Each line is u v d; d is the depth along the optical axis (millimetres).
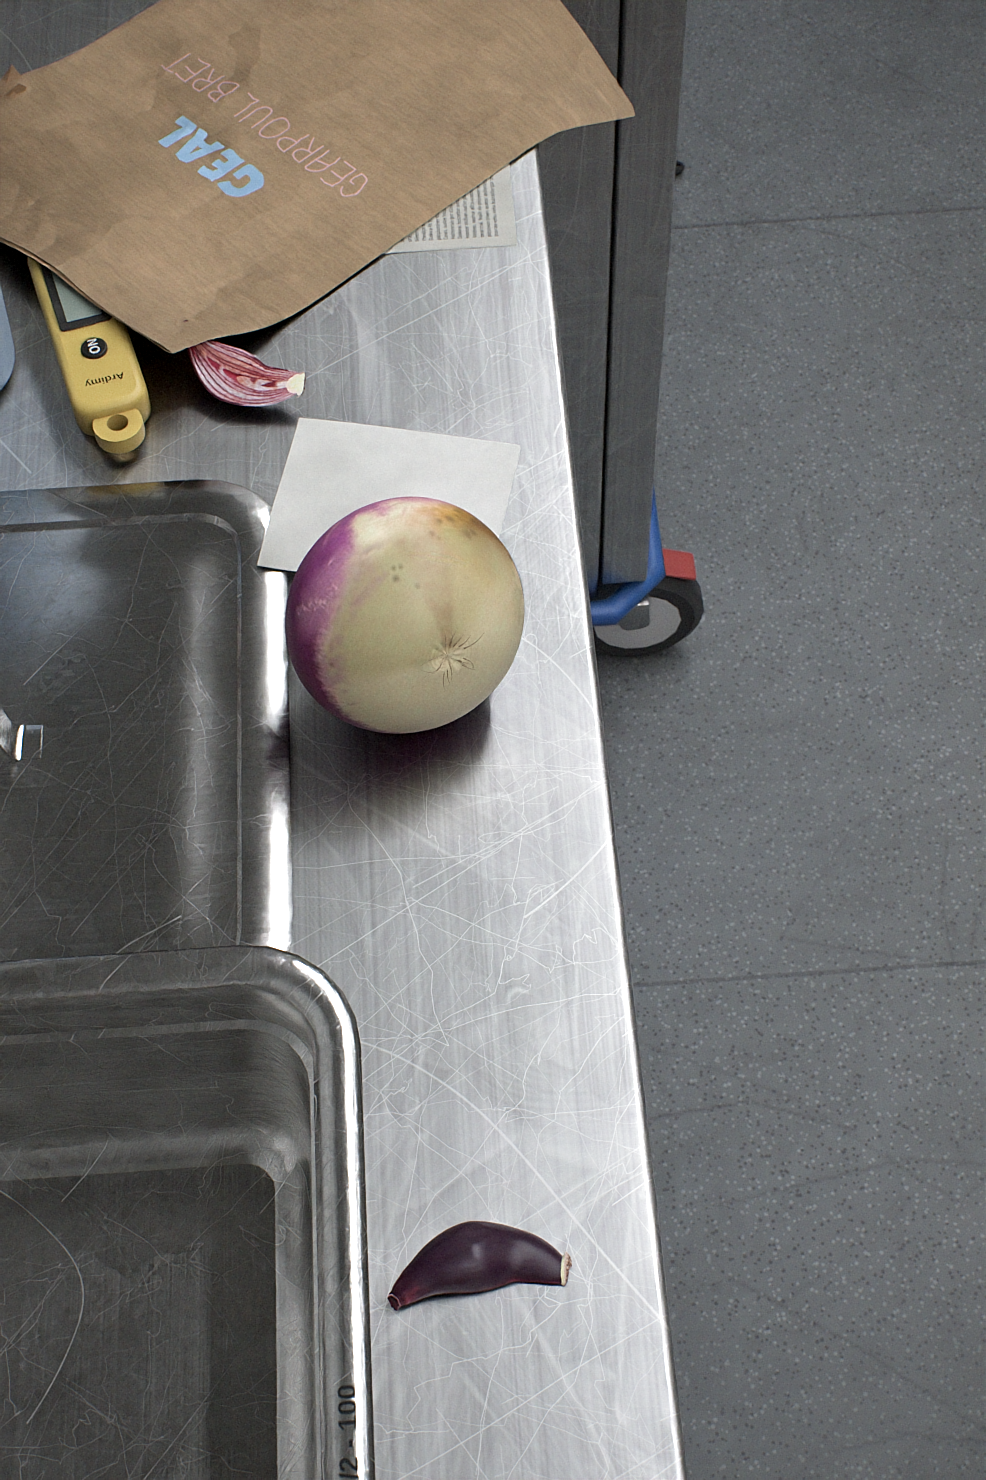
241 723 847
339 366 956
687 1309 1631
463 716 853
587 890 808
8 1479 693
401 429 933
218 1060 715
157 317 945
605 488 1680
